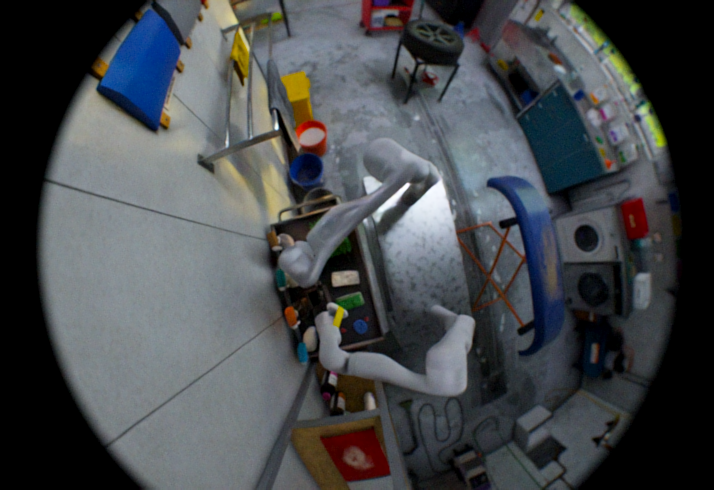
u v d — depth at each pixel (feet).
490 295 5.933
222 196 1.975
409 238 3.327
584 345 5.388
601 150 3.386
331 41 6.564
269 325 2.428
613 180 3.933
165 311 0.932
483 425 5.538
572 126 4.106
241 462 0.924
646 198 2.707
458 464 4.636
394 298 3.246
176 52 0.933
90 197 0.481
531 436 4.534
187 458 0.567
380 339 2.999
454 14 6.269
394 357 5.692
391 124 6.252
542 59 3.795
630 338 3.469
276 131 1.642
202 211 1.573
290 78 4.478
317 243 1.316
